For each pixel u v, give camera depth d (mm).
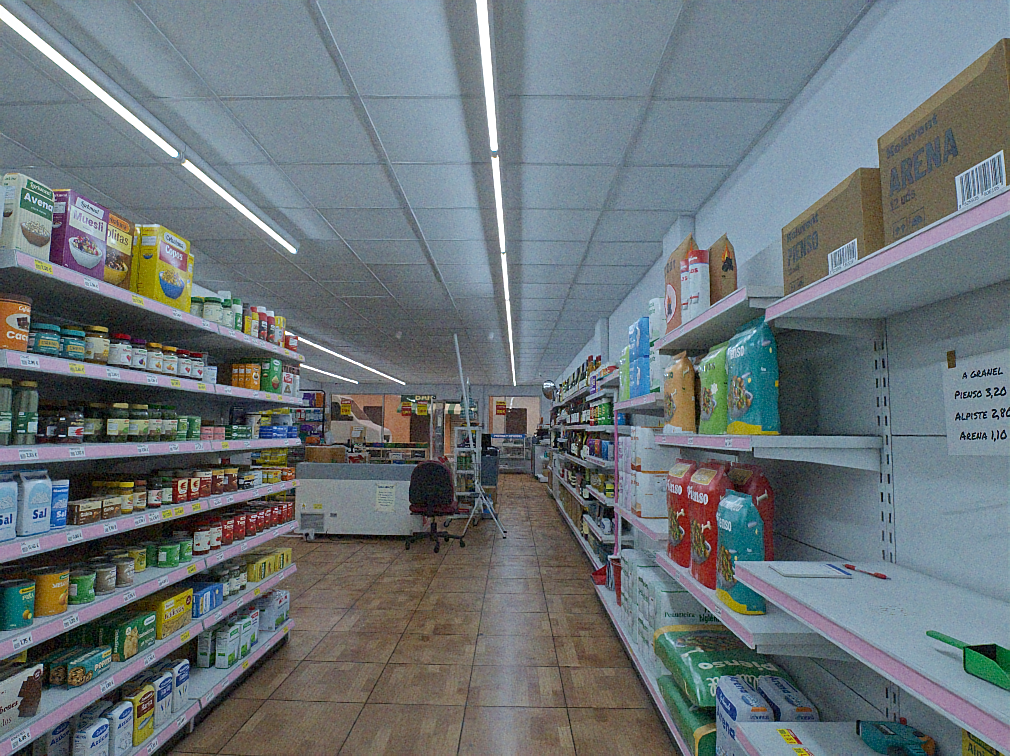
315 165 2974
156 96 2339
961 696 692
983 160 818
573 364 10786
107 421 1800
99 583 1730
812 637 1430
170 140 2616
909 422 1374
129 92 2307
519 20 1894
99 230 1689
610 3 1808
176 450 2061
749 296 1519
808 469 1856
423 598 4147
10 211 1405
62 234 1556
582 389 6066
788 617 1553
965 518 1190
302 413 9828
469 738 2244
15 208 1406
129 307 1908
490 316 6901
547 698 2599
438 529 7067
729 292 2231
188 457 2991
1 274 1490
